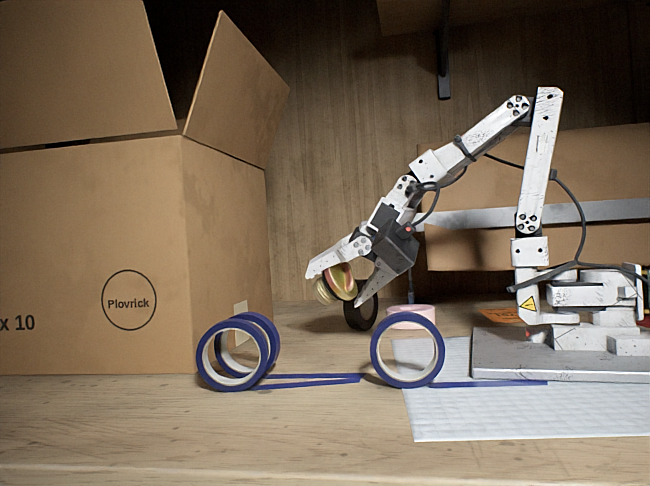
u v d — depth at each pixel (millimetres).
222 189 592
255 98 635
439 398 374
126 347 505
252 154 689
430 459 274
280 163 1057
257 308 693
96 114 492
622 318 450
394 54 1008
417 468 265
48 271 521
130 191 502
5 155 530
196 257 511
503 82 968
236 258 624
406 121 1005
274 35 1056
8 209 530
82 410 397
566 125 947
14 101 499
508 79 966
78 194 513
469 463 267
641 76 921
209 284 539
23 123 509
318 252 1043
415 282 1005
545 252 460
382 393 395
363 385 419
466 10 899
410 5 866
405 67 1004
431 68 994
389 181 1013
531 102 473
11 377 522
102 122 496
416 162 511
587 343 452
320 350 561
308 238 1047
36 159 523
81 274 514
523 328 568
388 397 384
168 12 1102
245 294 648
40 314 524
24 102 498
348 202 1030
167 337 496
